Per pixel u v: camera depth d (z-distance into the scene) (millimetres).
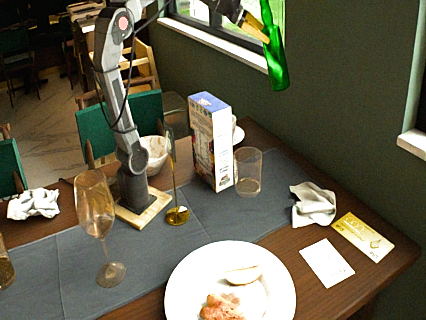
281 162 1081
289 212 885
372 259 728
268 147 1165
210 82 1791
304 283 700
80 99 1422
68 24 4111
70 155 2962
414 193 797
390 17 755
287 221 858
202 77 1872
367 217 840
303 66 1096
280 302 643
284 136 1286
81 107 1429
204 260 751
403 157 809
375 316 1007
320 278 705
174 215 898
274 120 1325
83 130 1438
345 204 891
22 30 3876
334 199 884
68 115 3720
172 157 822
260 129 1275
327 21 950
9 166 1282
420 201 784
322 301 658
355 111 930
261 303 661
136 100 1518
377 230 799
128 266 778
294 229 835
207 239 833
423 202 777
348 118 962
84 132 1443
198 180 1038
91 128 1460
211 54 1707
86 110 1431
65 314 673
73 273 766
